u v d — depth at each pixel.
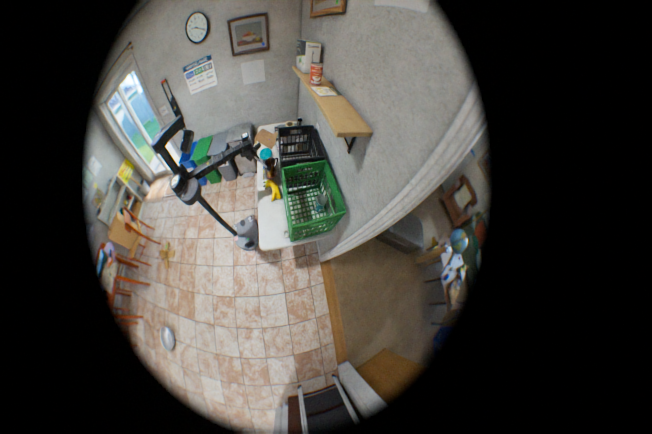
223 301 1.080
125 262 0.719
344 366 0.625
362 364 0.613
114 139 0.863
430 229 1.327
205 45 0.876
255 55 1.127
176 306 0.903
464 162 1.011
